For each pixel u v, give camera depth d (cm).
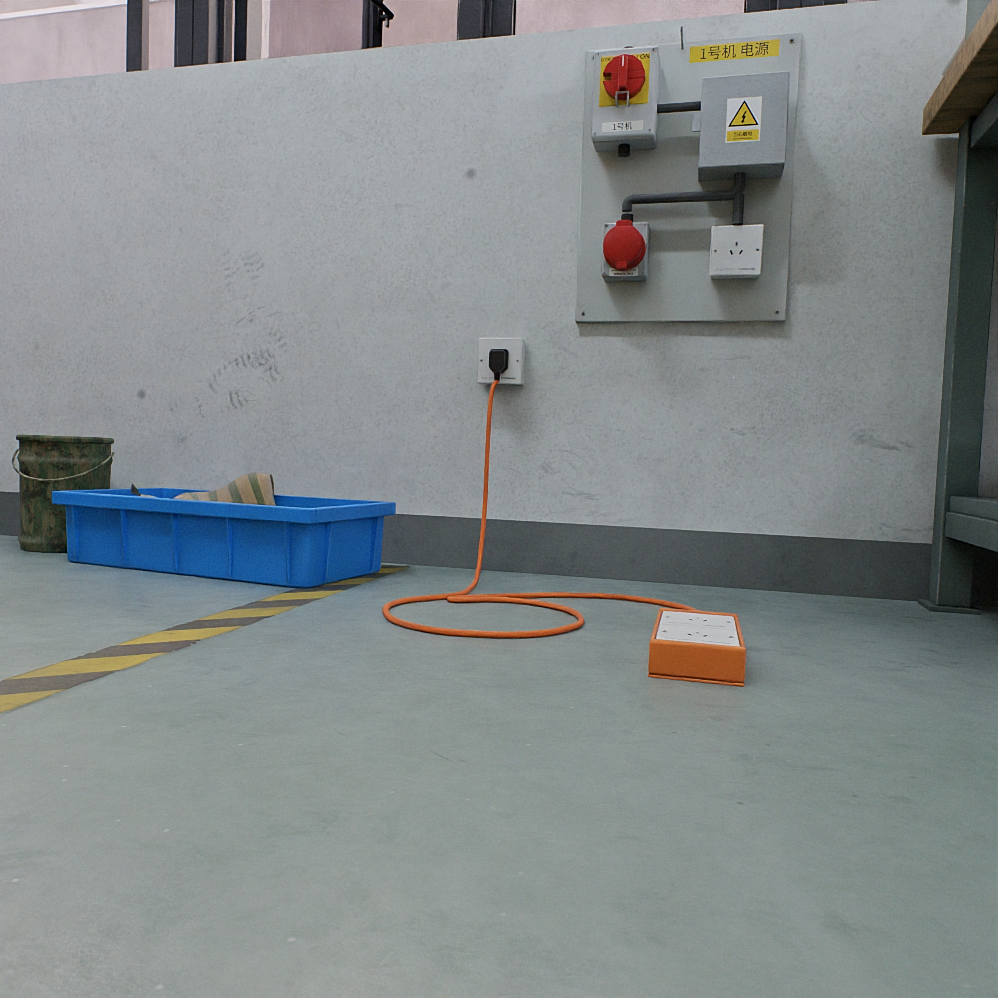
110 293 177.9
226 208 169.9
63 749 59.2
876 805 54.5
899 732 69.8
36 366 183.5
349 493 165.7
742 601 133.3
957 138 135.6
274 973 34.9
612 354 151.3
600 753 62.3
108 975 34.4
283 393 168.5
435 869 44.1
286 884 42.0
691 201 142.5
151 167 174.0
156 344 175.5
